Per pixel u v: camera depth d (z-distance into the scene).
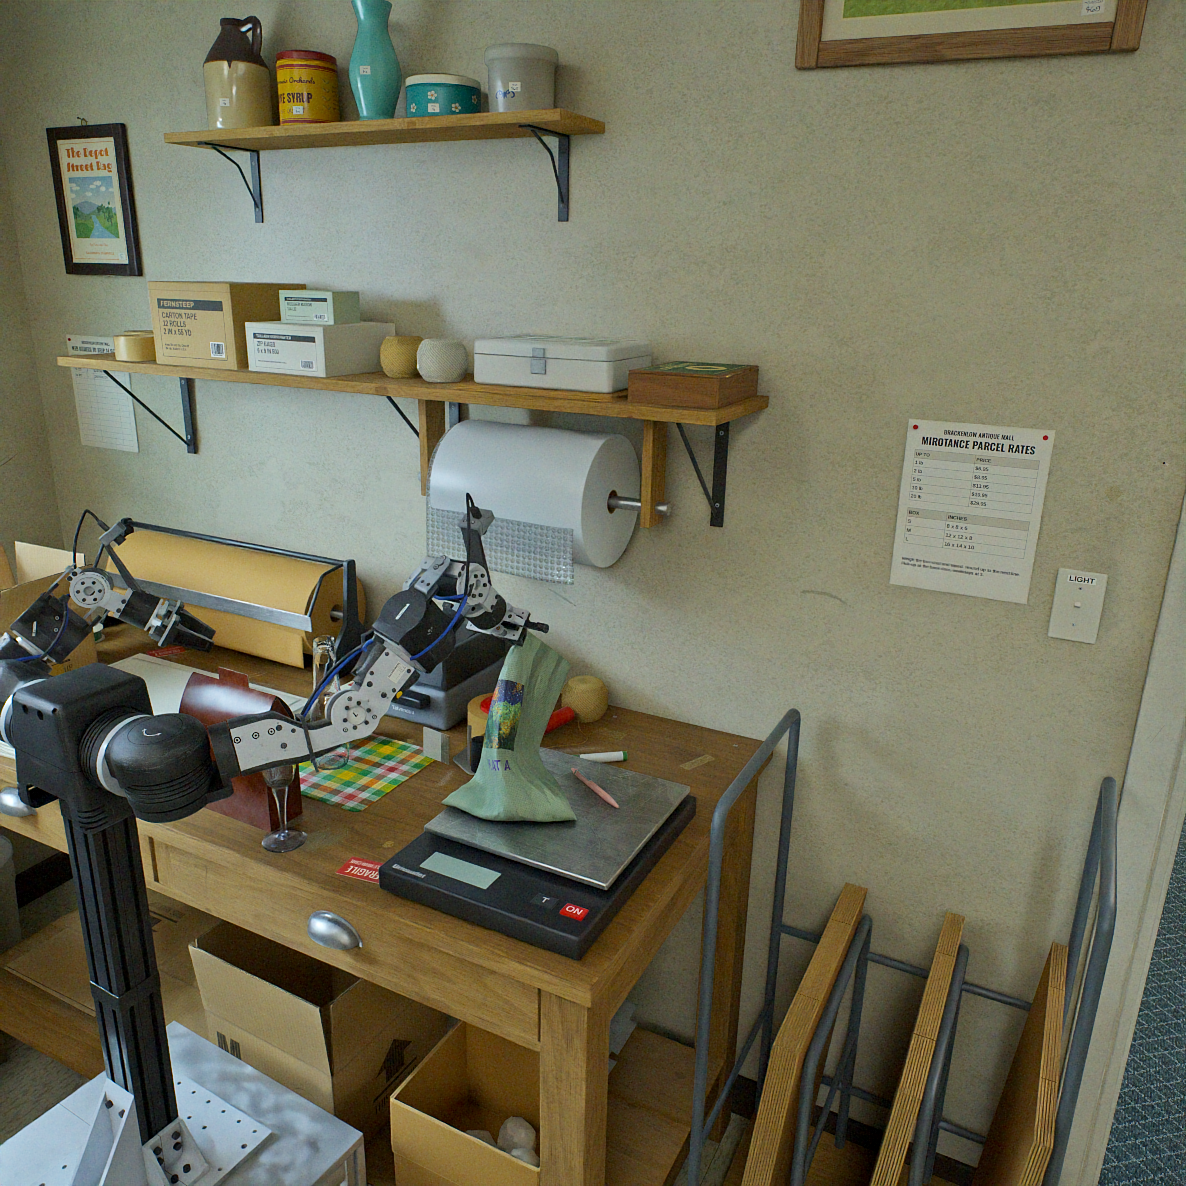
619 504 1.647
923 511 1.592
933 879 1.760
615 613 1.921
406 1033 1.812
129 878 1.266
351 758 1.726
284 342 1.815
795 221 1.567
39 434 2.570
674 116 1.611
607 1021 1.313
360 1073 1.704
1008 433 1.502
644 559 1.859
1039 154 1.389
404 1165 1.642
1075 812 1.612
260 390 2.196
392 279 1.953
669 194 1.650
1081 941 1.625
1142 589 1.477
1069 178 1.380
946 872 1.745
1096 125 1.349
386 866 1.348
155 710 1.826
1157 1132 2.083
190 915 2.308
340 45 1.866
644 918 1.321
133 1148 1.350
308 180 1.983
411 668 1.214
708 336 1.684
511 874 1.336
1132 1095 2.177
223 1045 1.776
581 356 1.555
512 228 1.801
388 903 1.337
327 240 2.001
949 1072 1.850
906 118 1.455
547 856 1.347
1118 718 1.542
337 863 1.424
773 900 1.929
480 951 1.259
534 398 1.566
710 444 1.735
